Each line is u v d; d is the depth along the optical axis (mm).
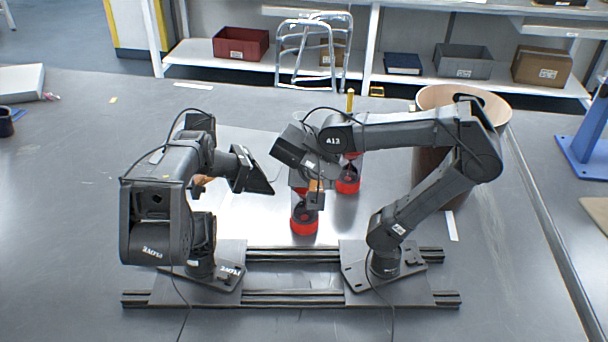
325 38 3670
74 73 1804
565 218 1171
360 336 876
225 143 1410
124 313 905
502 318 918
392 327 855
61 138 1418
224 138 1433
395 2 2825
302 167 864
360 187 1255
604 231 1129
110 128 1473
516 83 3365
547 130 1534
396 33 3728
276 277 989
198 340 861
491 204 1209
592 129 1311
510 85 3334
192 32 3993
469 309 934
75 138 1420
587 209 1196
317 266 1018
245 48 3505
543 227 1277
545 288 983
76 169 1289
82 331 870
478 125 663
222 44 3524
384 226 852
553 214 1183
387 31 3729
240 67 3483
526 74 3312
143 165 1313
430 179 796
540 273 1018
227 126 1494
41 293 939
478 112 738
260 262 1020
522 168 1389
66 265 1002
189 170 721
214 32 3962
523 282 995
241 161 908
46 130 1453
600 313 934
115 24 3837
